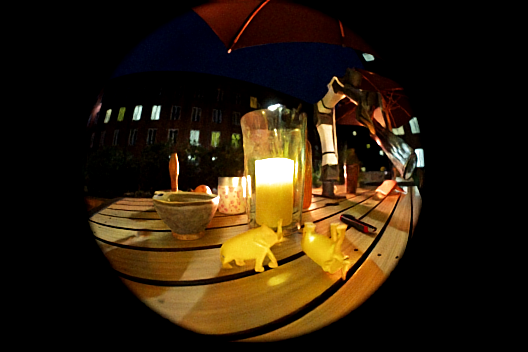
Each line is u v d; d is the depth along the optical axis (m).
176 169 0.325
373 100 0.325
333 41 0.715
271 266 0.153
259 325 0.060
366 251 0.143
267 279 0.130
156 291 0.078
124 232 0.183
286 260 0.174
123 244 0.141
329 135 0.650
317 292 0.095
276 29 0.751
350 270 0.116
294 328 0.051
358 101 0.330
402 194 0.426
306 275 0.129
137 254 0.134
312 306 0.082
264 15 0.624
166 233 0.235
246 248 0.147
